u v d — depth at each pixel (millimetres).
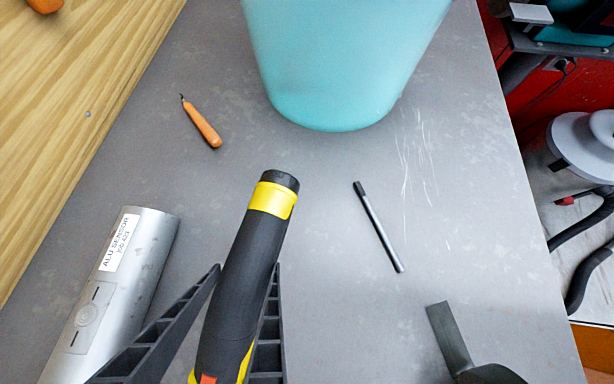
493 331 265
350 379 245
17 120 261
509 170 352
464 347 258
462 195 334
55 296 274
